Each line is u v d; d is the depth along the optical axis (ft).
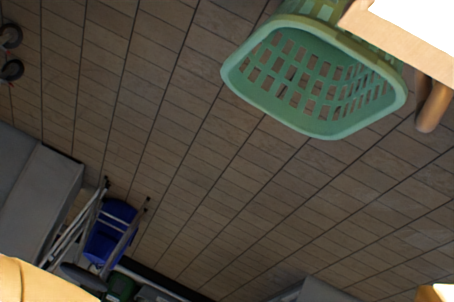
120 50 11.796
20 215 17.062
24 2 11.744
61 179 17.421
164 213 18.286
